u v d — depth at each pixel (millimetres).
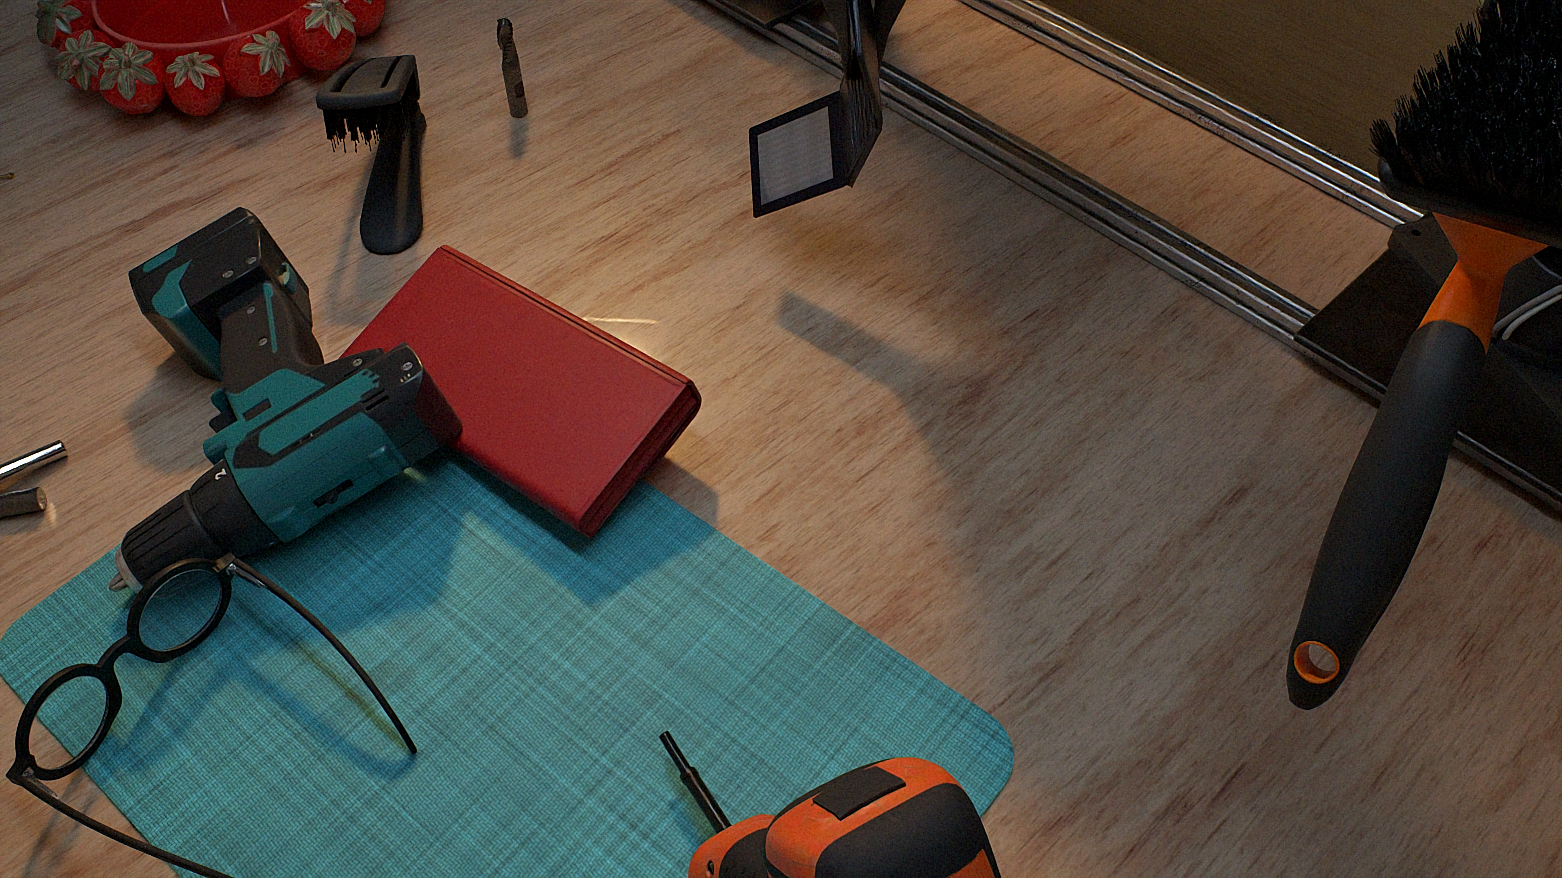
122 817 573
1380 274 763
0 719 605
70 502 692
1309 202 848
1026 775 585
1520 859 554
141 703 610
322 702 610
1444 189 404
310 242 829
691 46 972
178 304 700
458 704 609
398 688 615
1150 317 778
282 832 567
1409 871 552
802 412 730
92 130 914
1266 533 672
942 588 652
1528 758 586
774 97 928
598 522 661
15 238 837
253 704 609
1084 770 586
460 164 881
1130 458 706
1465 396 431
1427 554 662
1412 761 586
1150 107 918
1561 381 692
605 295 794
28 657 626
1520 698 606
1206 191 856
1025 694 612
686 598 648
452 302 730
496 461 671
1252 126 870
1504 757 586
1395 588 465
